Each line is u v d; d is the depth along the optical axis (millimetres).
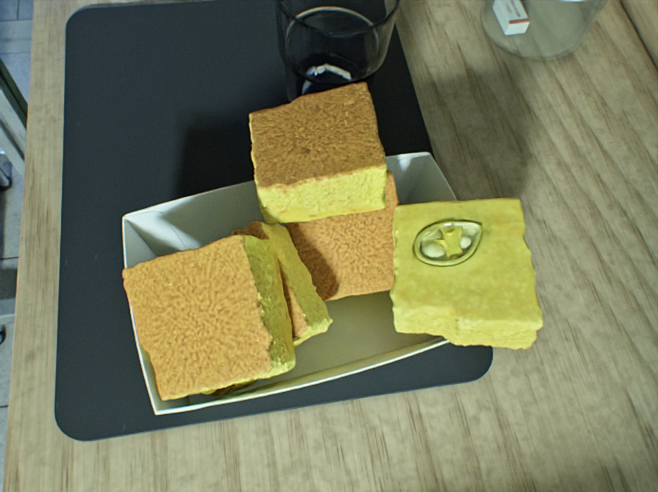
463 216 300
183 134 409
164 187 389
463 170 413
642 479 326
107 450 318
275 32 456
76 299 351
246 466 318
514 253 287
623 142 431
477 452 328
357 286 333
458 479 321
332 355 343
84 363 334
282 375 336
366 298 360
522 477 323
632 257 388
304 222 326
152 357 284
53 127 410
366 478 318
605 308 371
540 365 352
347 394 334
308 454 322
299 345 344
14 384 331
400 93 436
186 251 278
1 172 1347
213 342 270
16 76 1548
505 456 328
